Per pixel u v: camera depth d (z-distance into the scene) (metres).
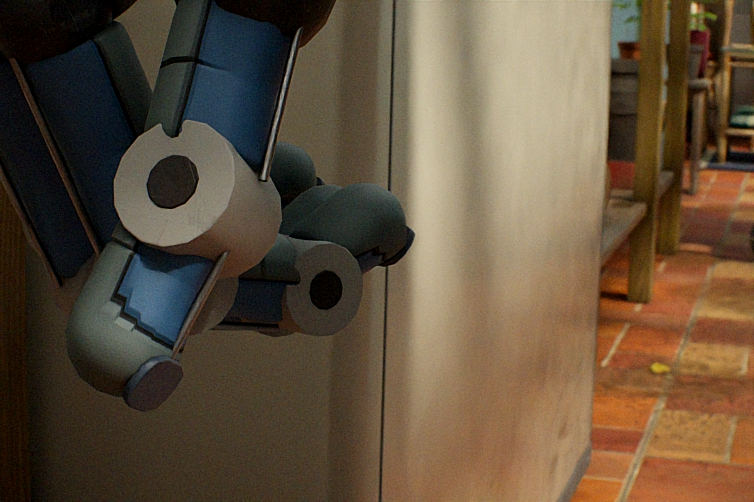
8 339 0.759
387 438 0.811
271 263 0.359
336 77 0.742
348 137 0.748
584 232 1.499
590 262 1.560
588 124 1.473
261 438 0.783
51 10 0.315
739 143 6.359
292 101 0.750
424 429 0.893
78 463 0.822
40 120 0.330
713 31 6.414
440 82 0.868
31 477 0.833
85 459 0.820
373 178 0.760
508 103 1.070
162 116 0.310
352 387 0.772
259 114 0.316
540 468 1.341
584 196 1.480
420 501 0.897
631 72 3.128
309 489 0.779
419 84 0.822
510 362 1.152
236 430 0.787
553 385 1.375
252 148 0.313
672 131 3.303
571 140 1.372
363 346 0.772
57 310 0.811
